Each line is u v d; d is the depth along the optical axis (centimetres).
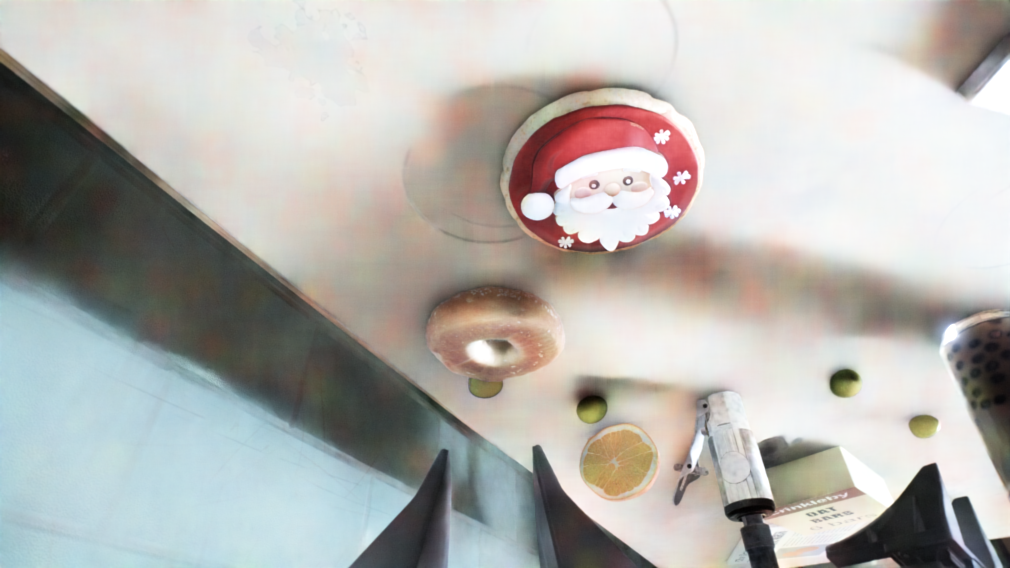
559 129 22.1
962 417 50.3
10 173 52.0
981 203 27.6
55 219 55.0
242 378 72.4
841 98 22.5
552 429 48.7
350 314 34.0
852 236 29.5
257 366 75.5
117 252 60.5
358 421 92.8
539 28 20.0
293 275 30.8
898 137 24.2
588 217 25.6
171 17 19.0
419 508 14.3
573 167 23.2
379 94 21.9
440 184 25.9
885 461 59.4
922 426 48.0
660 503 68.3
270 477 71.9
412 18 19.5
